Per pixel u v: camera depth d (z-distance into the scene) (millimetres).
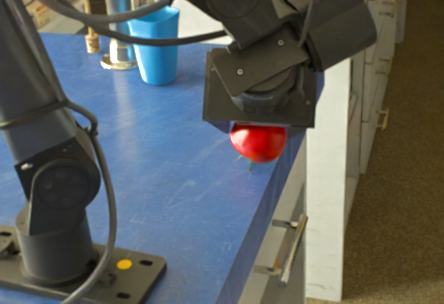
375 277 2038
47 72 562
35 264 658
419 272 2046
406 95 2964
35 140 590
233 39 617
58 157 607
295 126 734
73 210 626
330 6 616
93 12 4008
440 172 2470
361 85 2125
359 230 2223
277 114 720
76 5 3710
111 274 665
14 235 736
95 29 579
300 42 614
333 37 623
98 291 657
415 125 2752
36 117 579
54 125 589
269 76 622
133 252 702
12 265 695
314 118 734
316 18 617
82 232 660
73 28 3732
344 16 622
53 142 596
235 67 624
